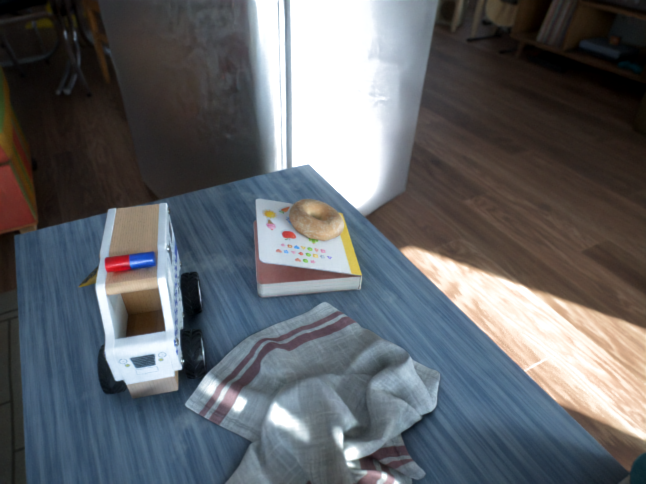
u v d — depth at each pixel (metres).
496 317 1.238
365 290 0.668
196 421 0.504
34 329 0.598
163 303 0.469
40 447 0.477
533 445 0.492
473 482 0.460
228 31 0.922
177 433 0.493
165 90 1.168
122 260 0.462
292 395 0.490
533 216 1.611
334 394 0.490
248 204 0.832
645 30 2.706
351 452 0.446
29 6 1.988
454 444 0.491
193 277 0.601
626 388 1.075
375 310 0.638
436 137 2.077
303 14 0.925
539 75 2.762
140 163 1.585
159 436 0.490
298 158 1.123
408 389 0.507
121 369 0.469
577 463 0.478
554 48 2.732
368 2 1.048
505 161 1.918
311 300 0.650
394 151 1.452
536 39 2.845
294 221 0.677
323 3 0.951
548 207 1.658
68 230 0.761
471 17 3.851
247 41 0.908
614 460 0.481
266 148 1.051
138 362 0.468
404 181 1.601
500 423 0.511
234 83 0.987
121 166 1.810
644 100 2.103
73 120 2.123
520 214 1.619
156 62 1.136
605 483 0.463
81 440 0.484
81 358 0.565
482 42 3.280
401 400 0.495
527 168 1.876
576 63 2.959
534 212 1.631
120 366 0.465
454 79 2.672
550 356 1.141
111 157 1.864
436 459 0.478
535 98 2.473
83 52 2.891
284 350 0.567
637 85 2.668
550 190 1.748
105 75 2.465
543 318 1.239
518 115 2.291
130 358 0.461
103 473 0.459
